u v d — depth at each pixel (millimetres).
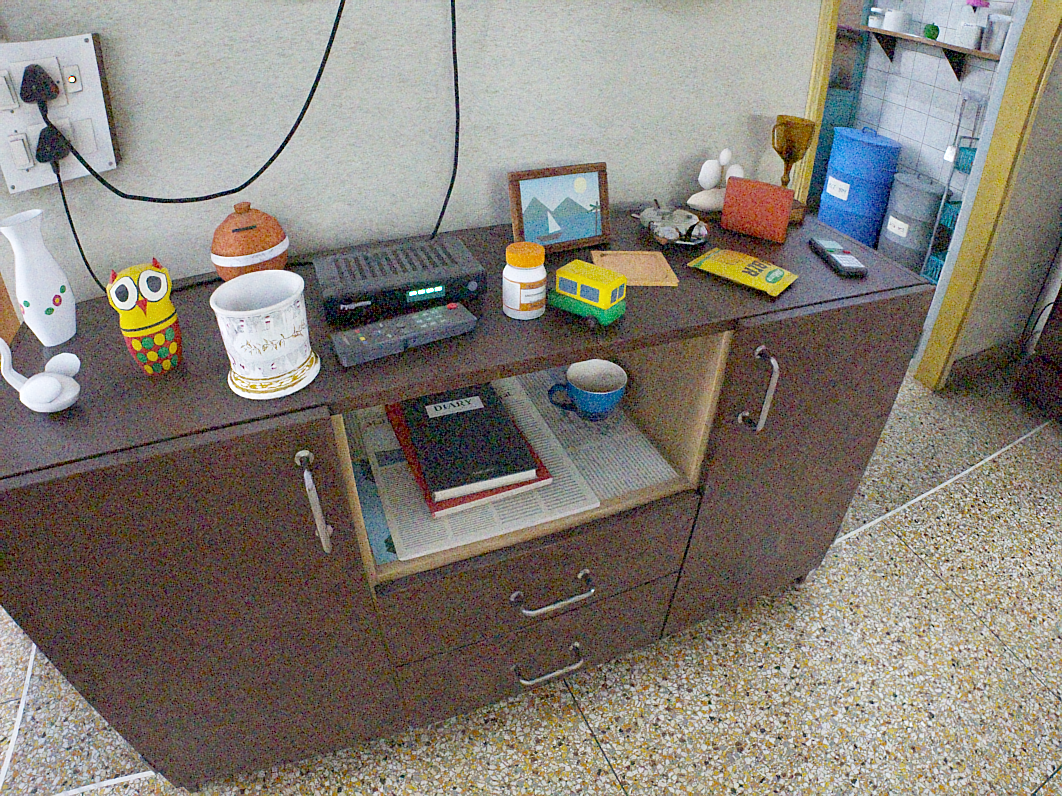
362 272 702
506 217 953
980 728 946
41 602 512
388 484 835
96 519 495
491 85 825
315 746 846
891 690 1038
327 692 776
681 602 1025
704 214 995
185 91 661
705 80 948
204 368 597
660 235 853
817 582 1270
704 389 792
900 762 913
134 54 606
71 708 921
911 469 1577
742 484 892
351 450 898
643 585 937
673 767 943
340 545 637
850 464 1016
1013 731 933
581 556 823
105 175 668
